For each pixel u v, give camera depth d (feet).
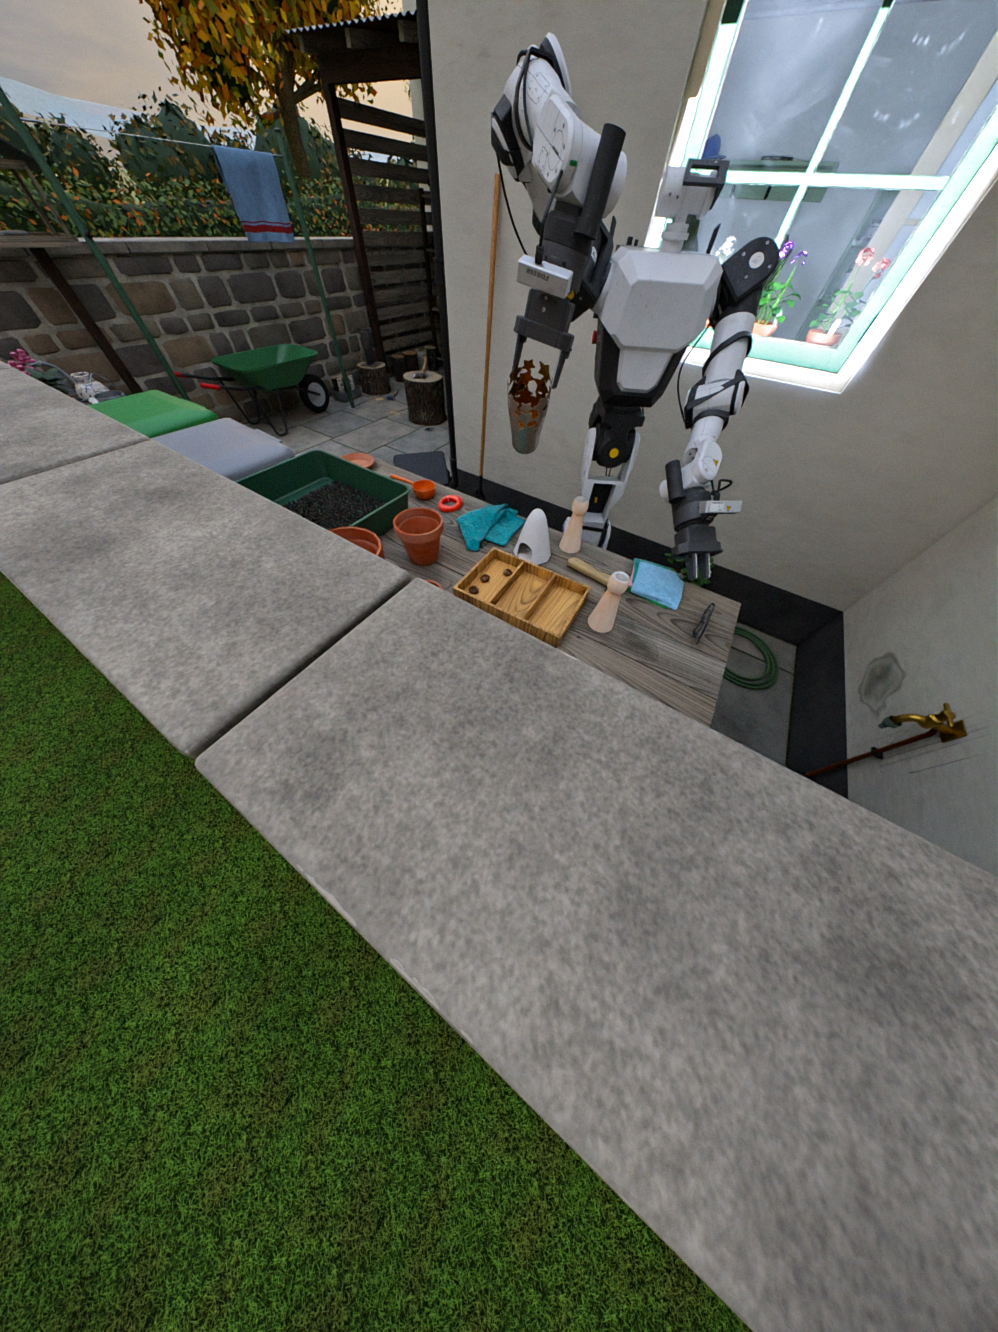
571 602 2.747
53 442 1.695
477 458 7.397
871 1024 0.573
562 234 1.706
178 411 4.504
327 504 3.435
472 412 6.727
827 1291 0.427
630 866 0.697
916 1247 0.448
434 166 4.635
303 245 10.318
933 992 0.601
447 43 3.836
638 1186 0.467
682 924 0.643
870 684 4.188
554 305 1.929
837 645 5.187
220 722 0.853
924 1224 0.459
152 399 4.692
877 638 4.474
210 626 1.029
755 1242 0.445
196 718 0.849
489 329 5.363
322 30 8.065
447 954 0.602
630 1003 0.575
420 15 3.836
